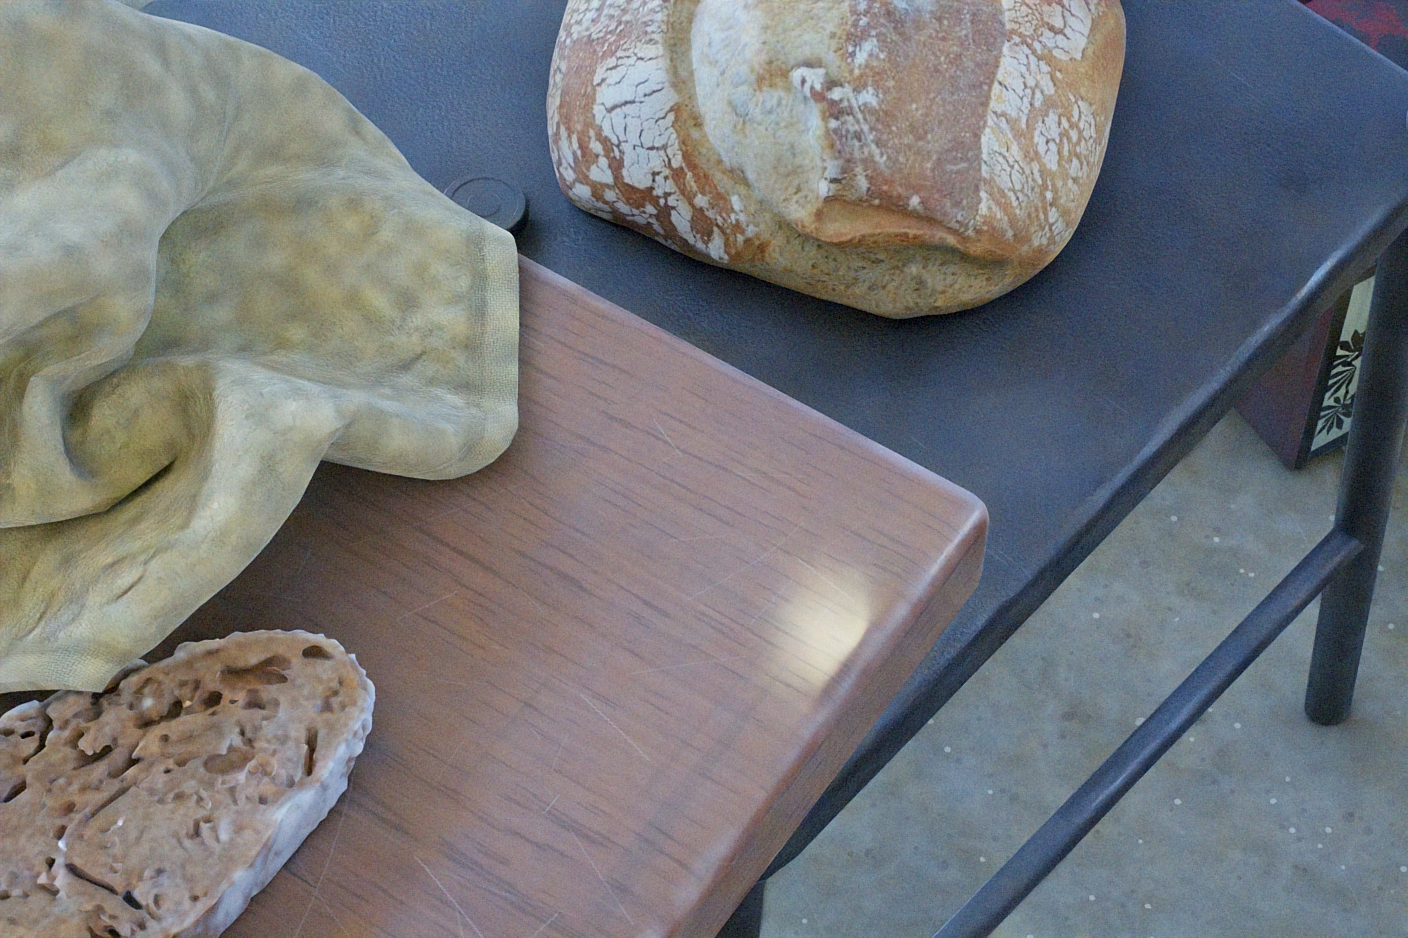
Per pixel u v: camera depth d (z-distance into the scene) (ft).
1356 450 4.317
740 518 2.209
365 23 3.836
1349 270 3.660
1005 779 4.939
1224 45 3.820
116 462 2.183
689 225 3.519
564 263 3.619
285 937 2.017
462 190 3.650
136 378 2.174
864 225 3.414
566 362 2.288
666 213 3.526
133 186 2.166
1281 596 4.433
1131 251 3.632
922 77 3.402
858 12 3.407
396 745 2.100
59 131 2.180
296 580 2.177
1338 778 4.944
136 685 2.076
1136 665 5.063
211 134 2.284
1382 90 3.778
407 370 2.270
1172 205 3.673
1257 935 4.783
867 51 3.397
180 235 2.292
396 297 2.295
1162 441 3.485
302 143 2.395
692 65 3.466
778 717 2.115
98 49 2.204
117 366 2.261
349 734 2.047
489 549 2.193
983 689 5.035
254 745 2.054
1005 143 3.430
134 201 2.159
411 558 2.188
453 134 3.732
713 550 2.193
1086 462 3.458
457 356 2.277
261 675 2.087
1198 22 3.842
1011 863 4.191
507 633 2.152
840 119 3.385
